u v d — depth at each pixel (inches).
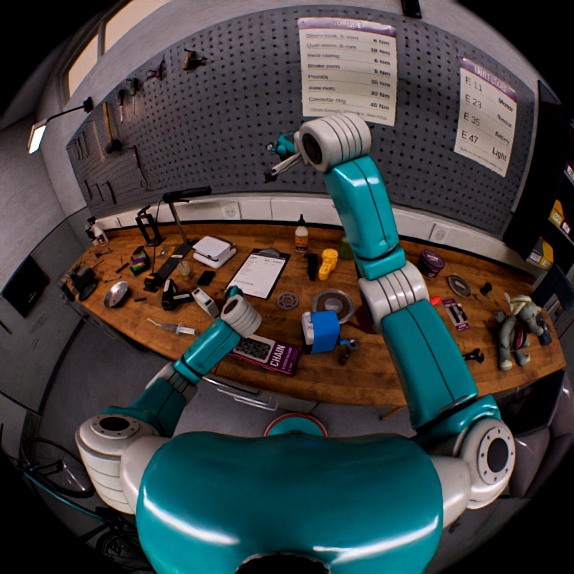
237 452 2.89
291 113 17.46
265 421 39.55
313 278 24.04
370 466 2.16
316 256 27.00
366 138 5.32
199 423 38.24
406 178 19.77
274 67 12.63
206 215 30.59
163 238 36.11
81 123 15.07
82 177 27.35
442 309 19.45
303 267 26.49
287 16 5.89
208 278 25.28
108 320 20.85
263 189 26.65
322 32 7.56
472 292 20.68
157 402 6.84
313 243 30.55
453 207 19.63
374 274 7.89
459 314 17.91
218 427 37.93
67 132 15.25
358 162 6.03
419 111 12.40
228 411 41.32
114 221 36.00
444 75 6.70
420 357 5.22
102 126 17.29
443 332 5.25
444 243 22.73
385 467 2.03
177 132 20.57
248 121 19.00
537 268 15.13
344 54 9.68
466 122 10.04
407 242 26.58
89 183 28.99
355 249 8.19
